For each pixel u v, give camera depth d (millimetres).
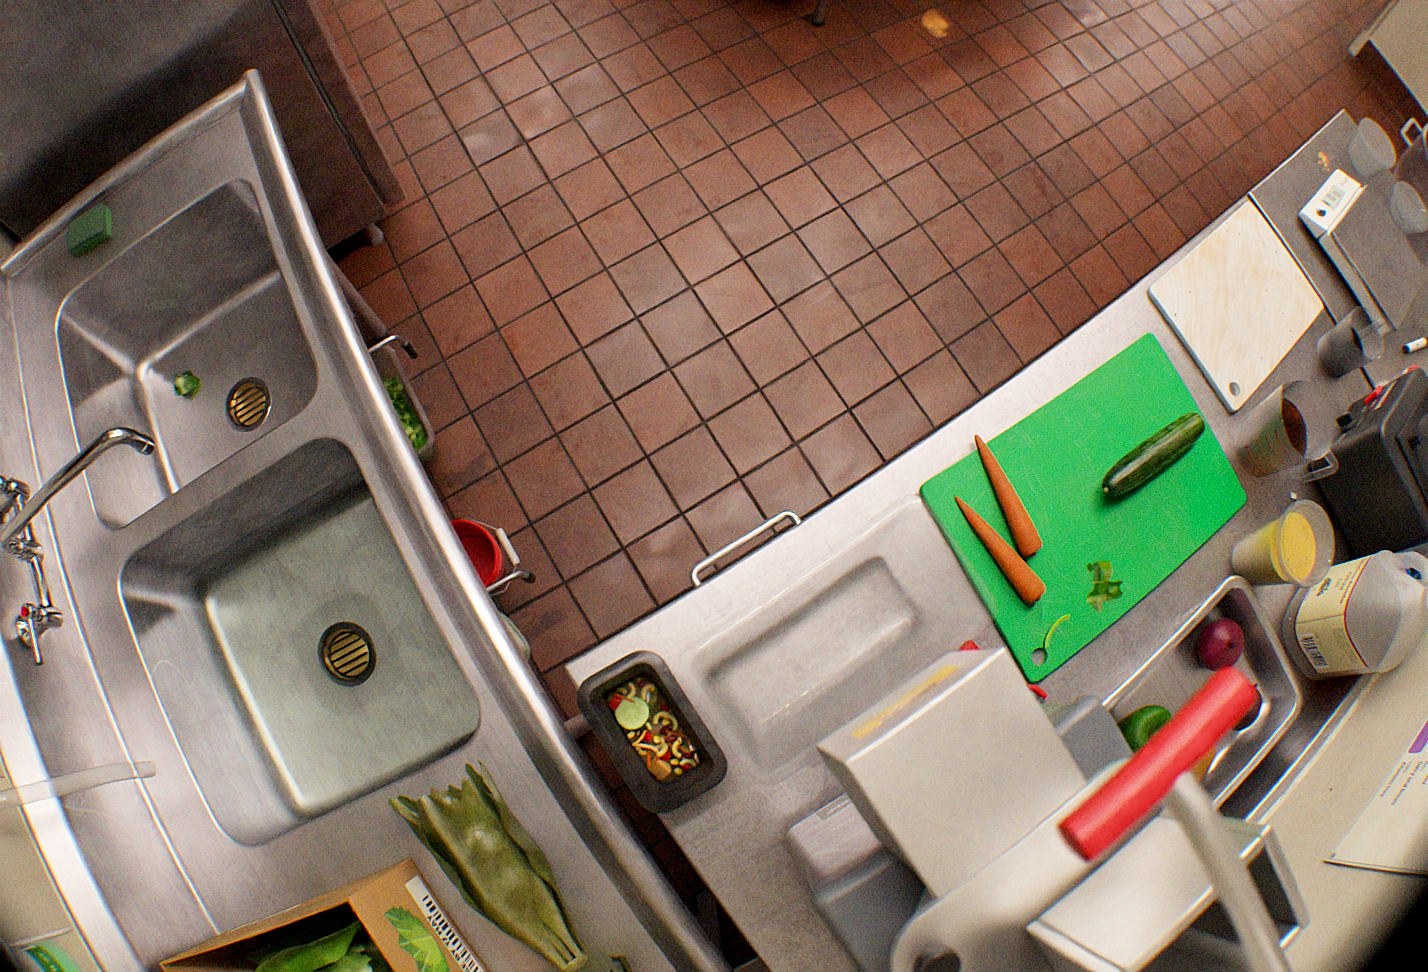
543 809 896
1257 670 907
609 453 1957
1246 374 1064
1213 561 979
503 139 2267
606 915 847
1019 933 478
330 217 1867
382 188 1908
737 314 2083
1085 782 524
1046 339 2069
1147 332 1087
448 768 910
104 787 781
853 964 804
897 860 571
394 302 2090
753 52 2384
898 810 523
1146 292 1123
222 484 1029
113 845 718
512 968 814
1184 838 441
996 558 962
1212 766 868
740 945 1523
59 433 1047
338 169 1747
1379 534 888
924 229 2176
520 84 2338
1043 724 543
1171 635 888
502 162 2239
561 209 2185
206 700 1045
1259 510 1003
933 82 2360
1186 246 1154
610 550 1878
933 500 1002
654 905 825
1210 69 2460
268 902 822
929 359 2048
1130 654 938
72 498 1011
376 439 1031
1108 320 1105
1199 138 2336
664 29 2415
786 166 2238
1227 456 1032
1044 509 997
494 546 1729
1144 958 344
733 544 1099
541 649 1795
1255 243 1147
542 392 2008
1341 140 1264
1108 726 605
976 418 1053
